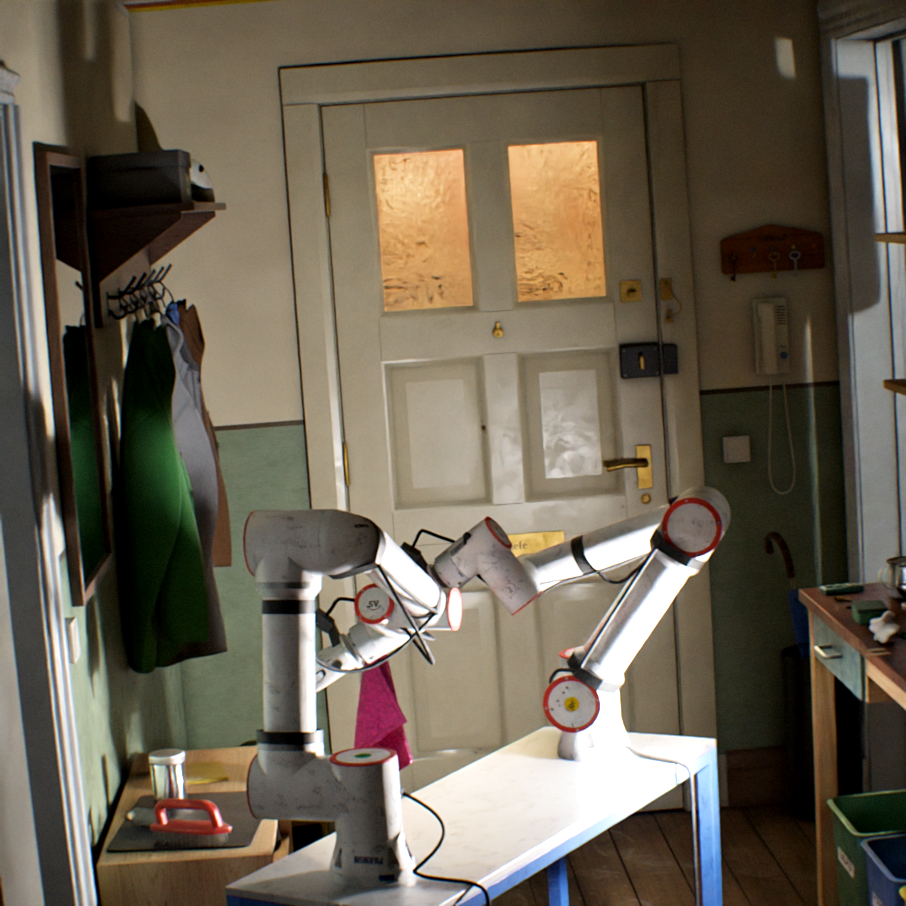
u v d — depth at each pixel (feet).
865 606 14.310
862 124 18.988
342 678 19.917
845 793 19.652
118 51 17.954
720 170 19.611
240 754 15.050
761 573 20.089
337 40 19.258
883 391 19.292
